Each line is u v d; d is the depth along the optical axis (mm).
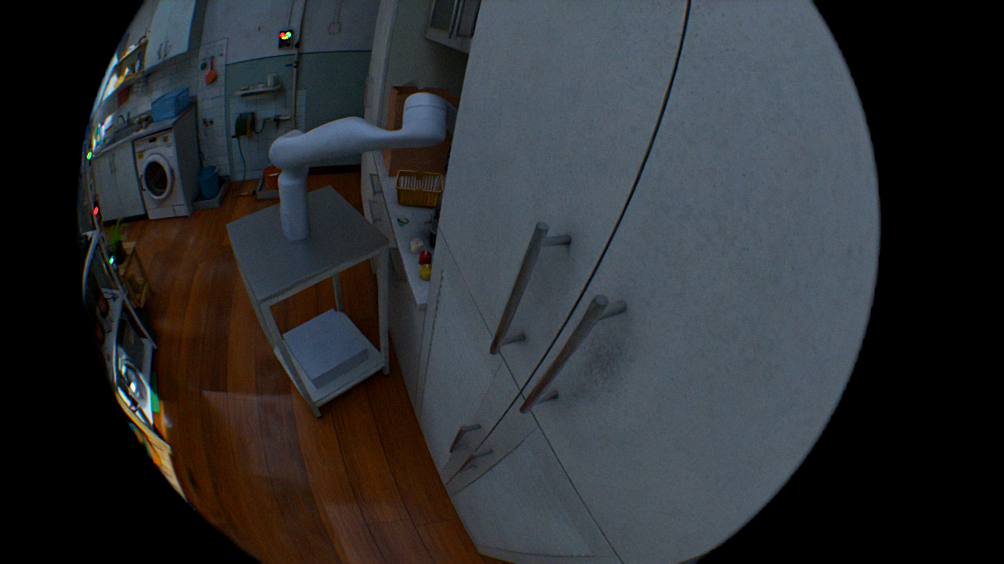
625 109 241
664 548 123
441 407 849
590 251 297
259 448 912
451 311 692
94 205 451
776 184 125
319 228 989
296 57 2142
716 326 170
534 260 316
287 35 1983
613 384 264
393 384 1465
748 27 112
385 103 1557
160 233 1683
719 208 171
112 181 1183
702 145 178
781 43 90
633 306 248
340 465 1019
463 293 603
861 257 50
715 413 154
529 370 404
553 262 352
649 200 230
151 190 1590
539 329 381
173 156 1619
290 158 740
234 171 2482
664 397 206
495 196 465
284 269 812
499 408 492
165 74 1466
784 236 121
